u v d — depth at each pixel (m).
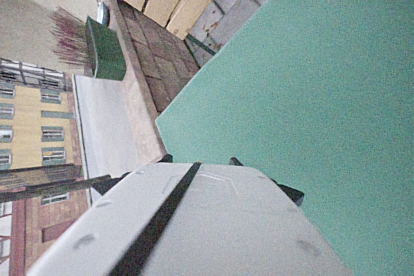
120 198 0.063
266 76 0.248
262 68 0.252
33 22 3.394
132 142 2.915
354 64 0.174
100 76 0.777
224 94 0.314
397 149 0.155
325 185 0.200
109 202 0.062
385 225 0.164
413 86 0.146
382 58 0.159
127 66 0.798
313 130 0.206
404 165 0.153
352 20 0.173
